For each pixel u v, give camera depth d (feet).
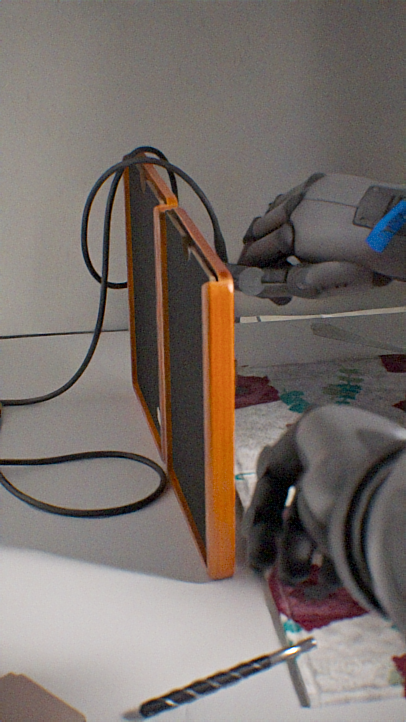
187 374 2.530
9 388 3.318
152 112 3.466
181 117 3.488
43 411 3.186
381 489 1.288
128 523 2.674
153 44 3.394
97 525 2.669
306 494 1.528
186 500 2.697
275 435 3.012
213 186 3.583
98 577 2.486
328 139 3.559
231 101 3.492
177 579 2.475
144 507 2.735
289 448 1.802
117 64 3.393
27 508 2.740
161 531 2.642
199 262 2.291
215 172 3.567
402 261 2.467
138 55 3.396
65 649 2.273
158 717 2.097
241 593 2.427
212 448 2.322
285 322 3.717
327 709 2.109
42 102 3.406
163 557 2.550
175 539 2.612
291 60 3.457
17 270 3.582
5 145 3.437
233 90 3.480
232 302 2.216
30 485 2.834
